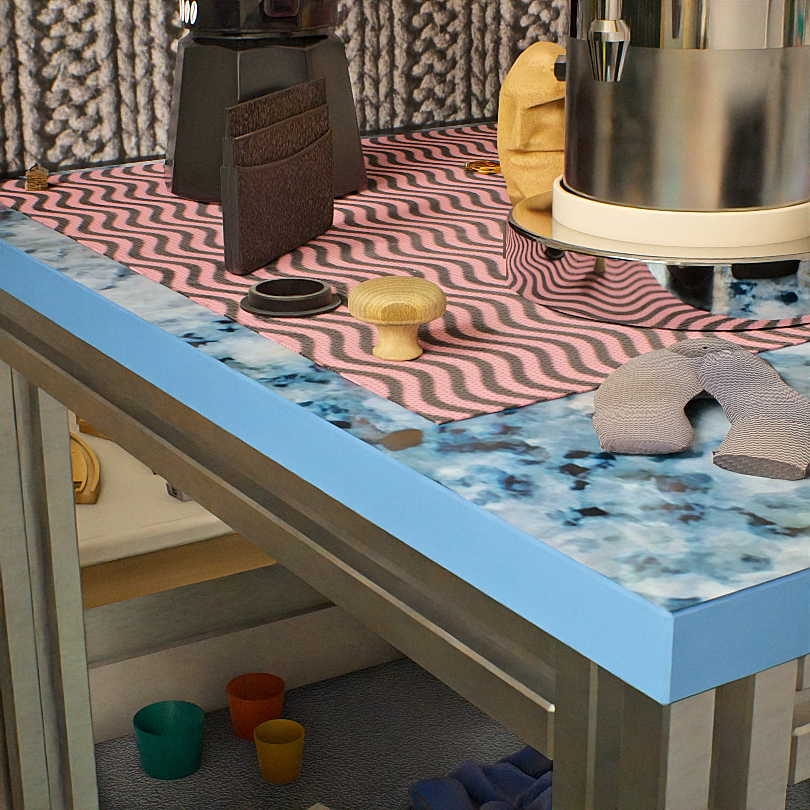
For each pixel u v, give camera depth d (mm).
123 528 1307
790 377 573
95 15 921
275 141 720
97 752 1866
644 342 609
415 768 1830
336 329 628
